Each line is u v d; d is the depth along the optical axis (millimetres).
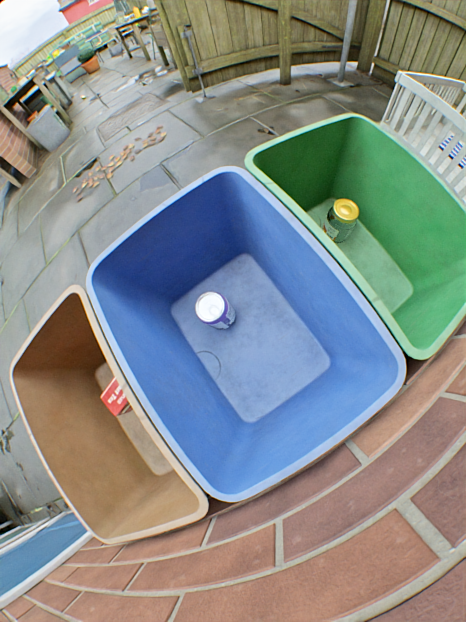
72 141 1208
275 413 452
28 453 821
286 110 1010
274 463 252
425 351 232
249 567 124
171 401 296
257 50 833
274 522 183
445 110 189
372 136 316
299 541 134
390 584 51
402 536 81
